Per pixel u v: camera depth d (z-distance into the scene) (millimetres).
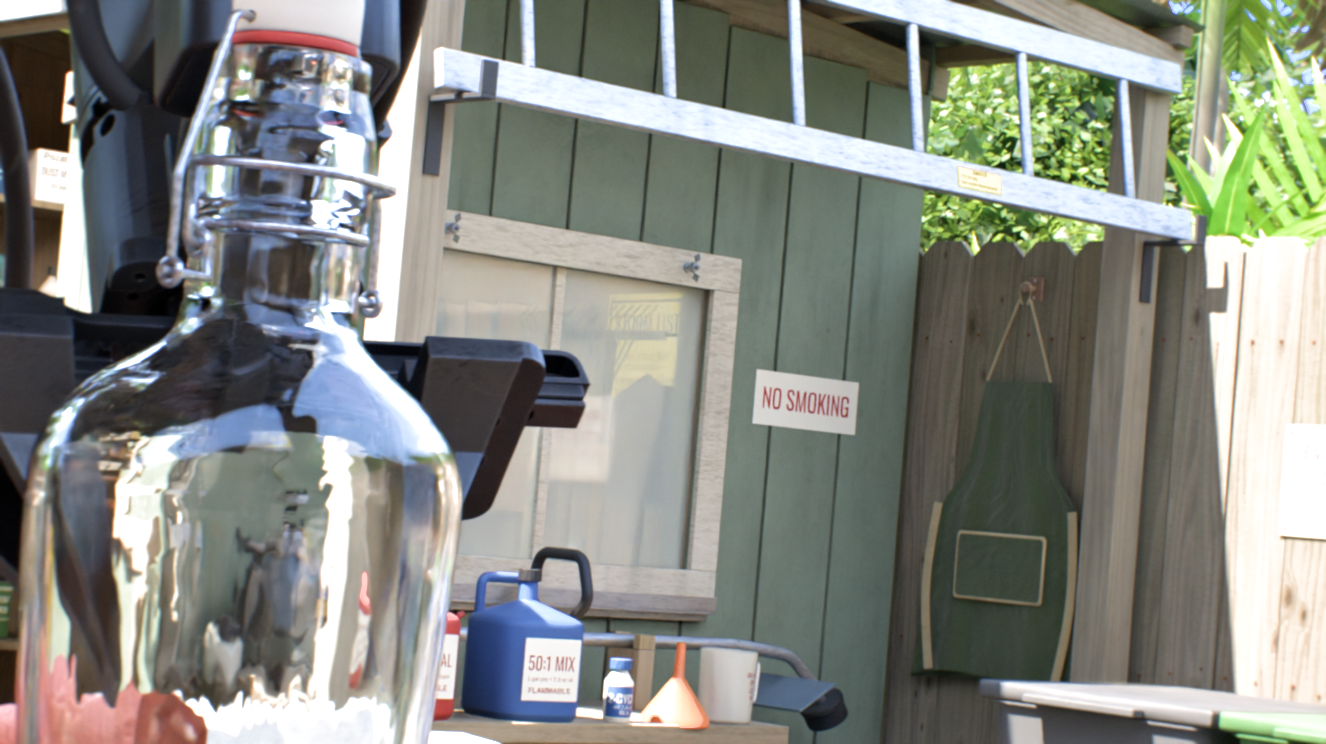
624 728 4850
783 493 5753
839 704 5579
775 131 4715
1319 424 5262
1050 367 5761
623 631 5289
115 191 647
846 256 5864
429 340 625
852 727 5902
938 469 5960
